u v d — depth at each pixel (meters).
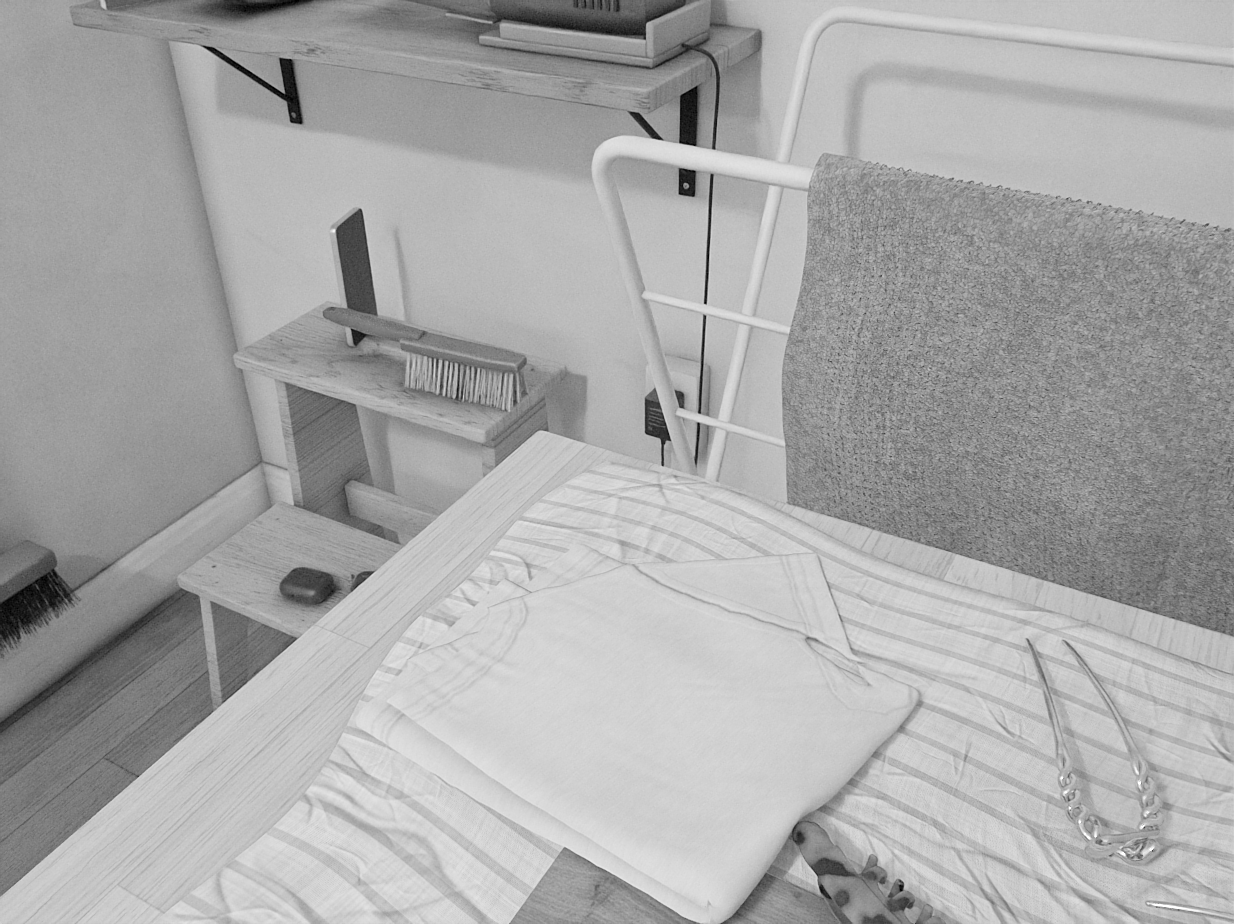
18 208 1.462
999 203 0.599
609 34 1.070
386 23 1.202
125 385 1.684
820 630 0.509
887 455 0.698
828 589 0.532
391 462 1.809
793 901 0.395
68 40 1.461
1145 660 0.493
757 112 1.209
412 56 1.092
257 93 1.556
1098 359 0.604
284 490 1.966
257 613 1.442
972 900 0.397
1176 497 0.617
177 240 1.696
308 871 0.410
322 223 1.619
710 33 1.145
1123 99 1.027
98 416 1.657
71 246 1.544
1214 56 0.863
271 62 1.516
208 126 1.635
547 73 1.031
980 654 0.498
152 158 1.620
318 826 0.426
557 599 0.521
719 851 0.392
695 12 1.081
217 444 1.879
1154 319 0.578
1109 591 0.664
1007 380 0.639
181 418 1.796
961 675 0.488
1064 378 0.621
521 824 0.423
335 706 0.480
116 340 1.649
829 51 1.138
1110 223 0.574
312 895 0.402
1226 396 0.578
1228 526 0.617
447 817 0.430
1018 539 0.686
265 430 1.934
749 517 0.583
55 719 1.632
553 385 1.433
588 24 1.066
